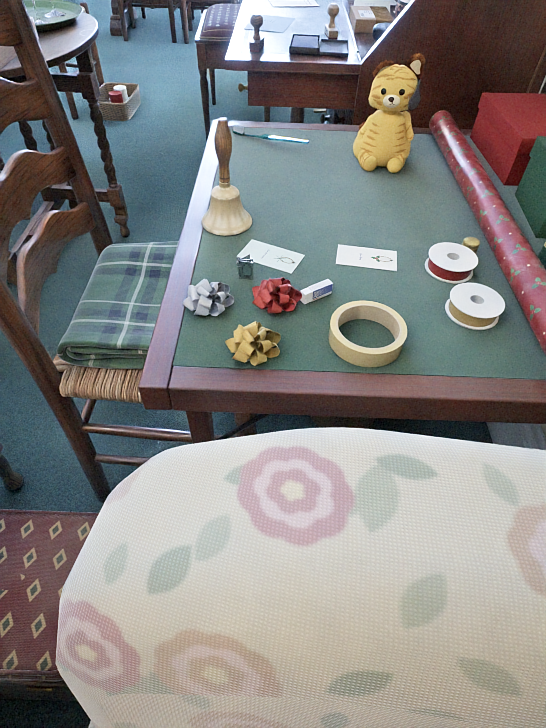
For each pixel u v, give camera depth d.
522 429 1.153
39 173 0.825
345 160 0.918
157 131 2.608
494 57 1.076
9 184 0.747
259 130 1.002
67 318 1.595
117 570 0.247
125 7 3.669
